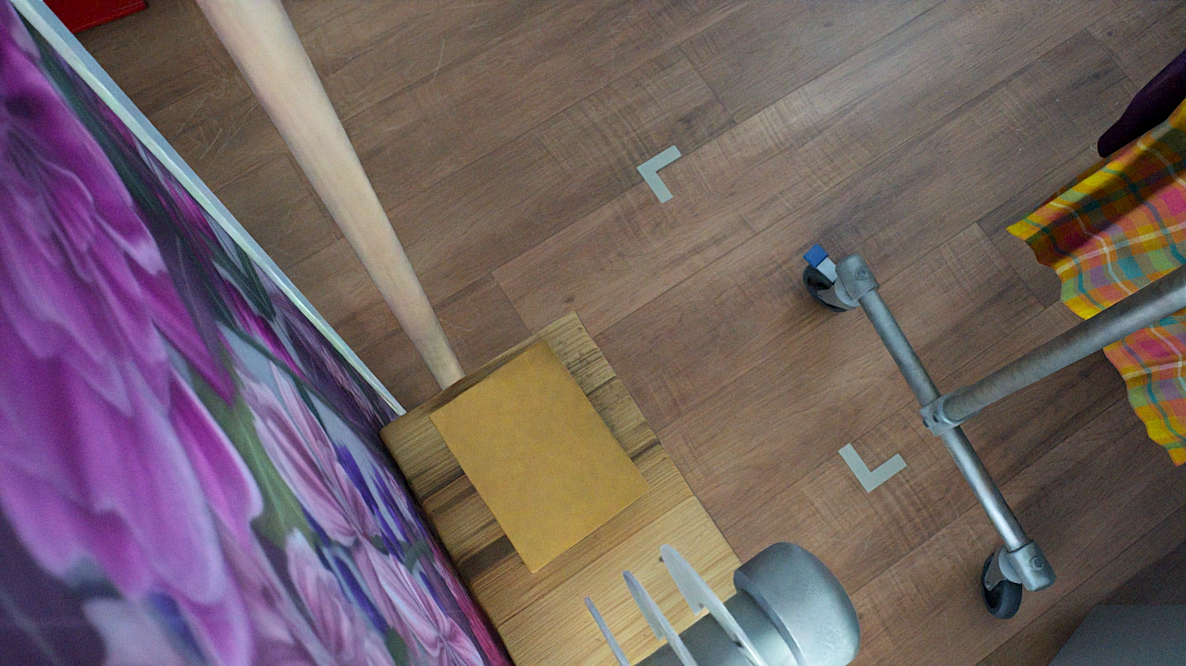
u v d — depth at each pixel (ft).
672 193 5.818
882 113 6.021
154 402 0.762
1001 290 5.726
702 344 5.564
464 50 6.032
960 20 6.229
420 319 2.250
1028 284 5.743
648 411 5.444
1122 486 5.429
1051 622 5.209
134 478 0.622
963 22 6.225
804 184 5.867
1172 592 5.277
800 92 6.040
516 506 2.107
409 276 2.021
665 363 5.525
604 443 2.153
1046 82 6.127
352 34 6.033
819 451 5.418
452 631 1.601
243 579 0.713
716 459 5.384
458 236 5.690
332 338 2.652
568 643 2.164
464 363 5.480
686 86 6.021
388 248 1.831
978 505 5.368
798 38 6.146
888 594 5.217
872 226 5.808
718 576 2.216
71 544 0.484
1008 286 5.735
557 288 5.624
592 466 2.138
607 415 2.310
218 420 0.926
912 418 5.491
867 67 6.107
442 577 1.918
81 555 0.488
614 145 5.891
